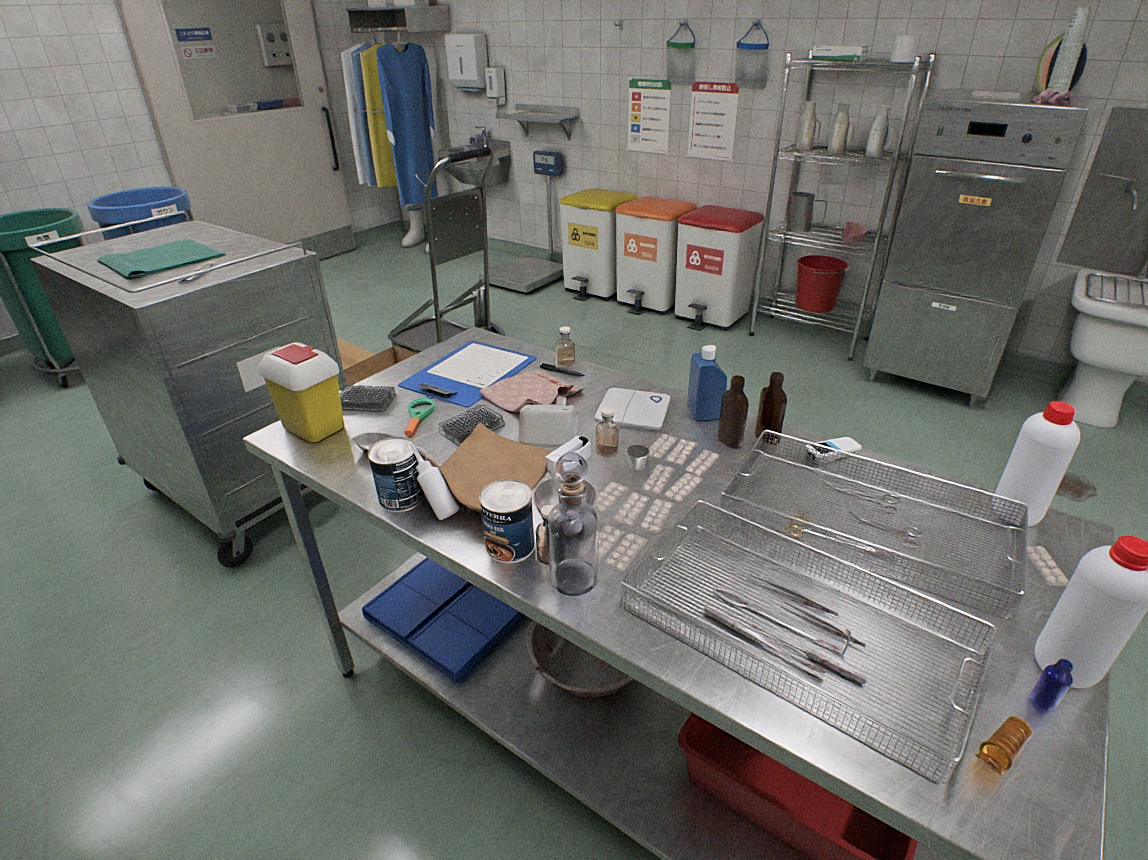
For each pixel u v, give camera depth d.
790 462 1.336
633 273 4.148
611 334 3.938
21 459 2.873
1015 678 0.892
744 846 1.289
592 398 1.575
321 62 4.804
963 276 2.860
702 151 3.949
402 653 1.702
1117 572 0.783
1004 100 2.584
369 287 4.693
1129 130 2.763
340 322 4.151
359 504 1.240
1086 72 2.767
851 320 3.864
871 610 0.999
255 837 1.515
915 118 3.224
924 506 1.213
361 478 1.310
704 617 0.993
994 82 2.973
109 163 3.914
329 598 1.731
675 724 1.521
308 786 1.620
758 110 3.653
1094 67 2.744
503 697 1.588
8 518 2.522
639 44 3.886
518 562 1.103
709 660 0.929
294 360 1.346
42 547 2.378
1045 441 1.066
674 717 1.536
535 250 5.087
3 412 3.233
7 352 3.778
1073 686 0.870
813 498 1.239
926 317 3.030
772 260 3.994
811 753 0.807
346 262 5.194
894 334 3.152
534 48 4.314
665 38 3.780
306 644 1.997
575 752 1.465
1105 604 0.795
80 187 3.831
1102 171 2.879
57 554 2.346
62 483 2.717
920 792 0.762
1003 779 0.772
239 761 1.676
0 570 2.276
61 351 3.360
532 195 4.870
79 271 1.998
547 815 1.556
